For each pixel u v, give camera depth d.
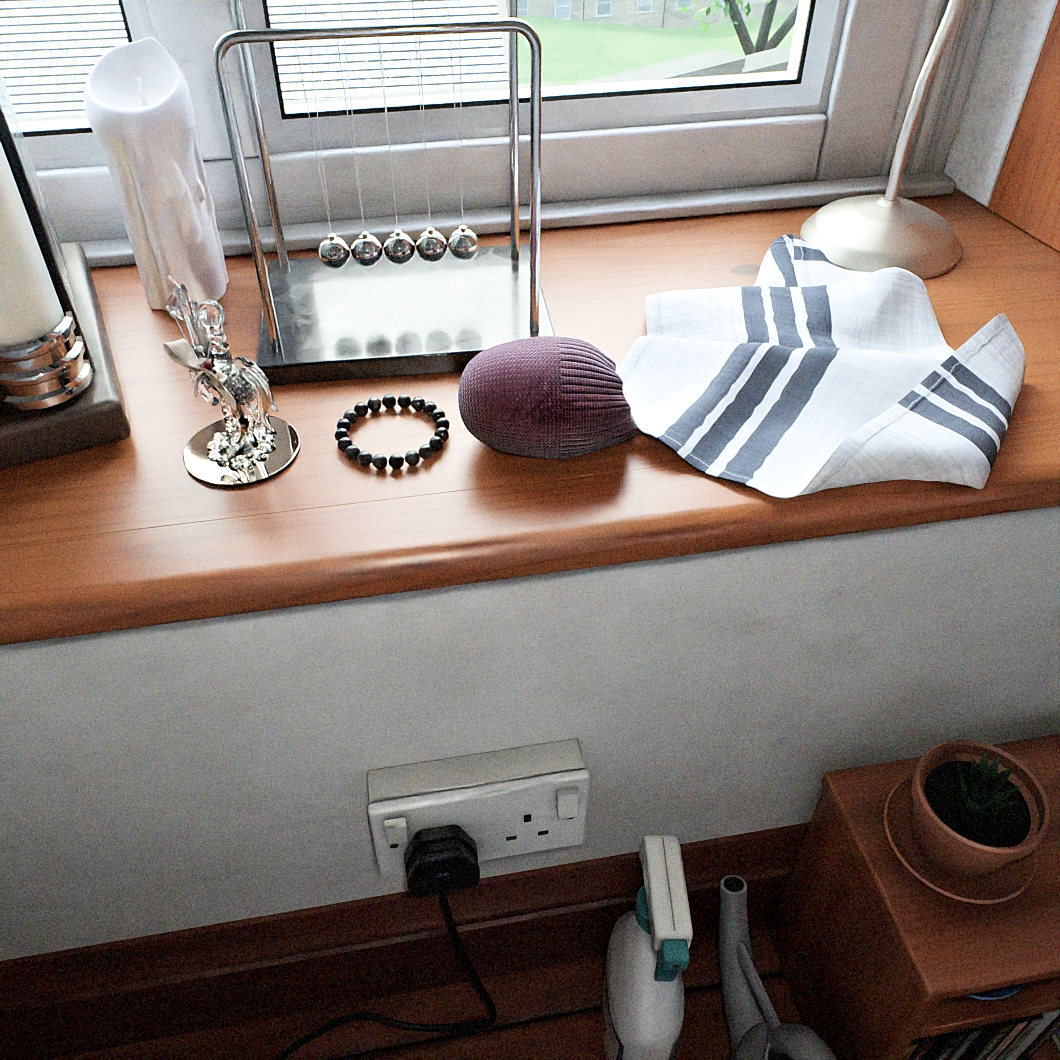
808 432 0.522
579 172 0.702
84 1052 0.808
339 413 0.539
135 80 0.561
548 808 0.646
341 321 0.585
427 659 0.574
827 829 0.718
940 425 0.489
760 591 0.587
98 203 0.657
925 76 0.608
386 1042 0.813
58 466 0.506
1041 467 0.503
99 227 0.668
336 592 0.460
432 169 0.682
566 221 0.700
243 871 0.695
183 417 0.537
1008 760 0.637
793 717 0.688
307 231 0.679
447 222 0.689
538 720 0.635
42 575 0.448
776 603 0.597
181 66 0.609
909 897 0.631
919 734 0.735
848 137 0.721
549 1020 0.827
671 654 0.613
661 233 0.699
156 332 0.603
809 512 0.484
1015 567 0.616
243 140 0.646
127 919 0.711
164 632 0.520
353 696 0.585
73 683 0.534
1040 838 0.593
